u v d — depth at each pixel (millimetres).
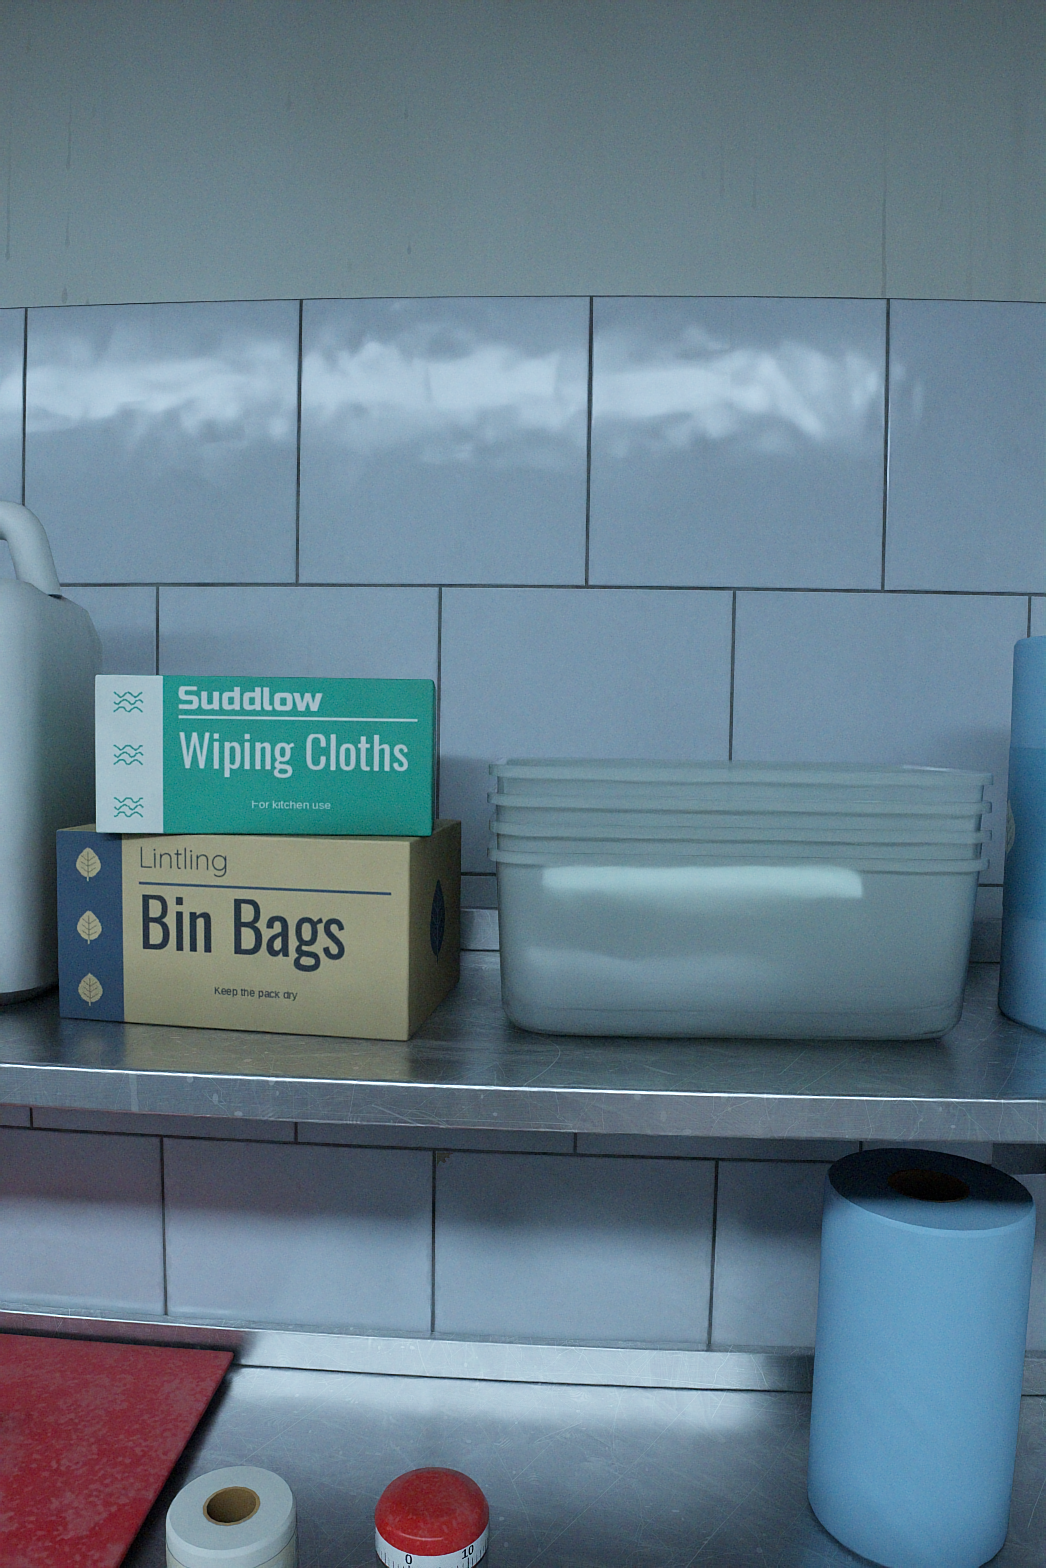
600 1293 766
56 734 593
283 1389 743
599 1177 761
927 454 718
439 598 744
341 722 535
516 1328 771
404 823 540
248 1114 472
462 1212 768
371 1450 680
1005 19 700
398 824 540
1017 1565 578
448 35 722
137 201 741
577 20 717
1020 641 572
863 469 722
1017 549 719
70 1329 777
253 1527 543
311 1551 590
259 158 735
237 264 740
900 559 724
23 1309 781
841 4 706
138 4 733
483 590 741
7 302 751
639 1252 763
